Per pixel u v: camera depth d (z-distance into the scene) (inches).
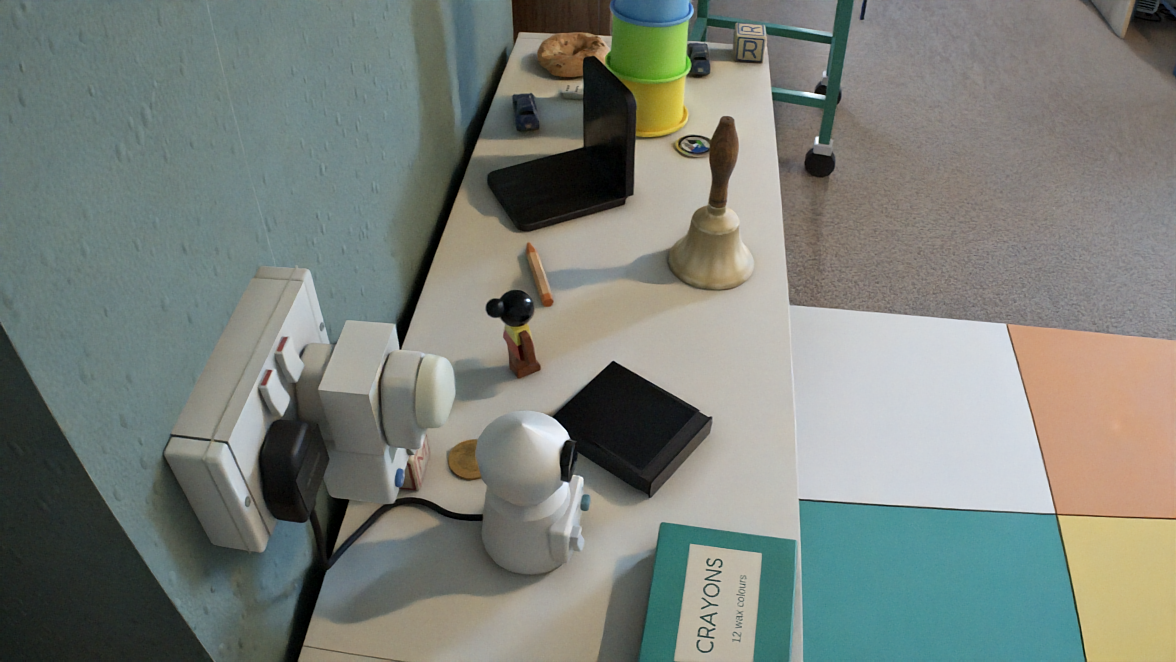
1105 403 60.89
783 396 29.89
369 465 21.53
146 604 18.08
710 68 44.77
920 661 47.83
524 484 22.51
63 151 13.16
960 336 65.91
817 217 76.39
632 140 35.16
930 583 51.36
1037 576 51.24
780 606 23.26
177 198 17.03
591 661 23.42
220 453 17.19
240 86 19.14
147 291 16.25
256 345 19.22
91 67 13.58
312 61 22.99
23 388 13.11
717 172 31.40
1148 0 109.78
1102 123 89.19
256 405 18.62
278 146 21.55
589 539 26.13
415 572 25.37
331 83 24.52
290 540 24.26
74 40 12.98
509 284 33.91
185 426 17.64
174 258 17.16
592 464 28.04
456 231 36.18
